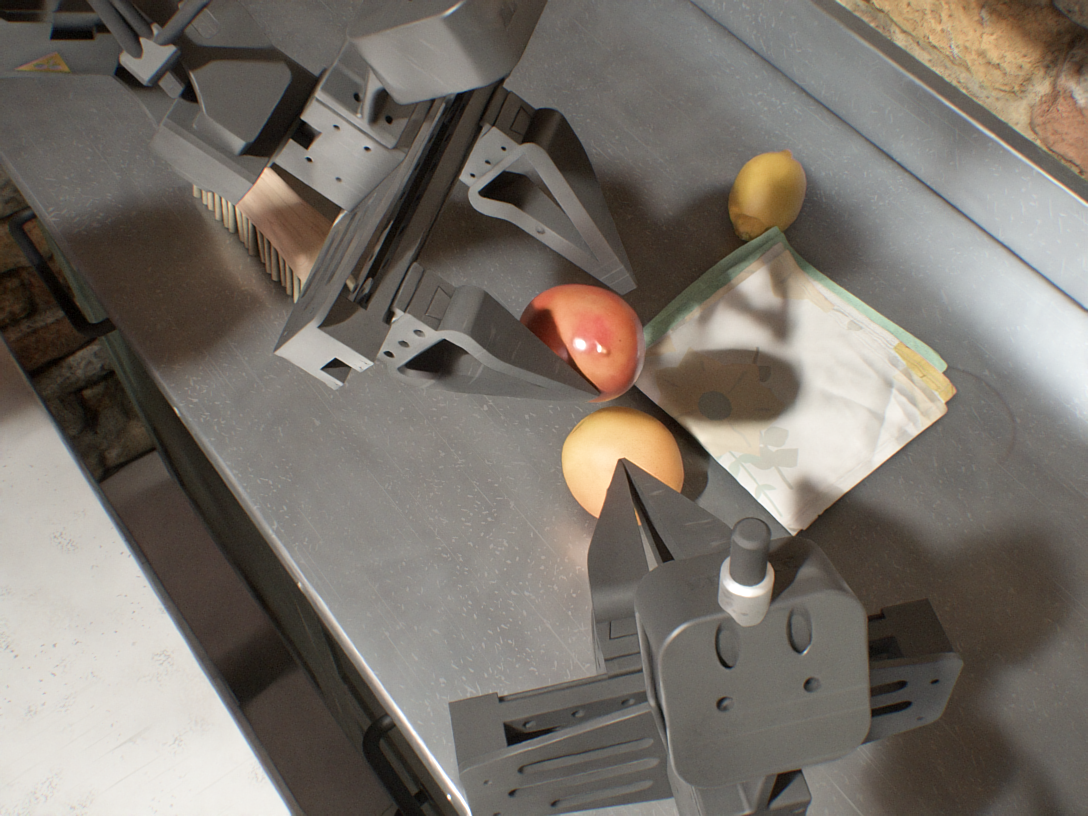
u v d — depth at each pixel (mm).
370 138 364
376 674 594
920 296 740
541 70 852
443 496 653
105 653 591
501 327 387
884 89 778
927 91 748
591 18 886
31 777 556
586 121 823
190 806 550
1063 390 701
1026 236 744
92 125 812
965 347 718
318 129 368
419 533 639
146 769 559
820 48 808
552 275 744
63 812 547
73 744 565
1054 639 612
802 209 780
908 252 761
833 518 649
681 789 317
